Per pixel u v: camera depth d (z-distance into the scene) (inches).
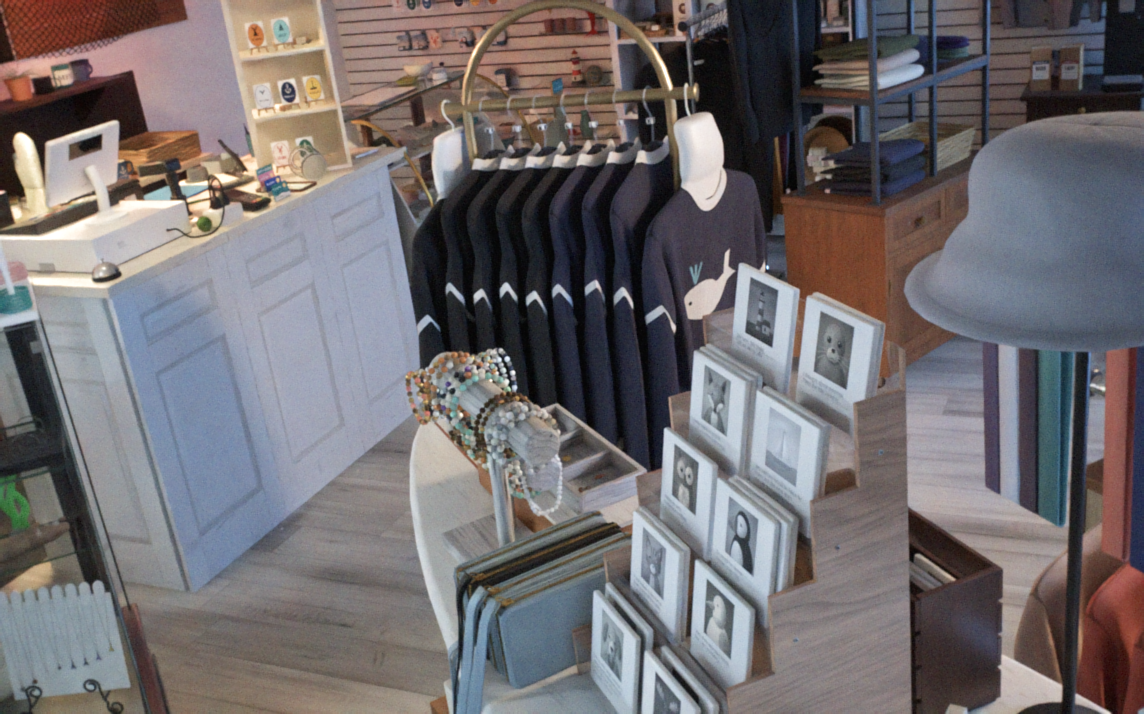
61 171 145.95
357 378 188.04
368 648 142.20
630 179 108.92
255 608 153.05
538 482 55.71
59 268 146.61
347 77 308.23
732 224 117.93
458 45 292.16
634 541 49.58
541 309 111.07
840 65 177.84
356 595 153.09
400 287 197.30
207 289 157.41
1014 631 131.10
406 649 141.12
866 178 182.08
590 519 56.04
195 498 157.59
